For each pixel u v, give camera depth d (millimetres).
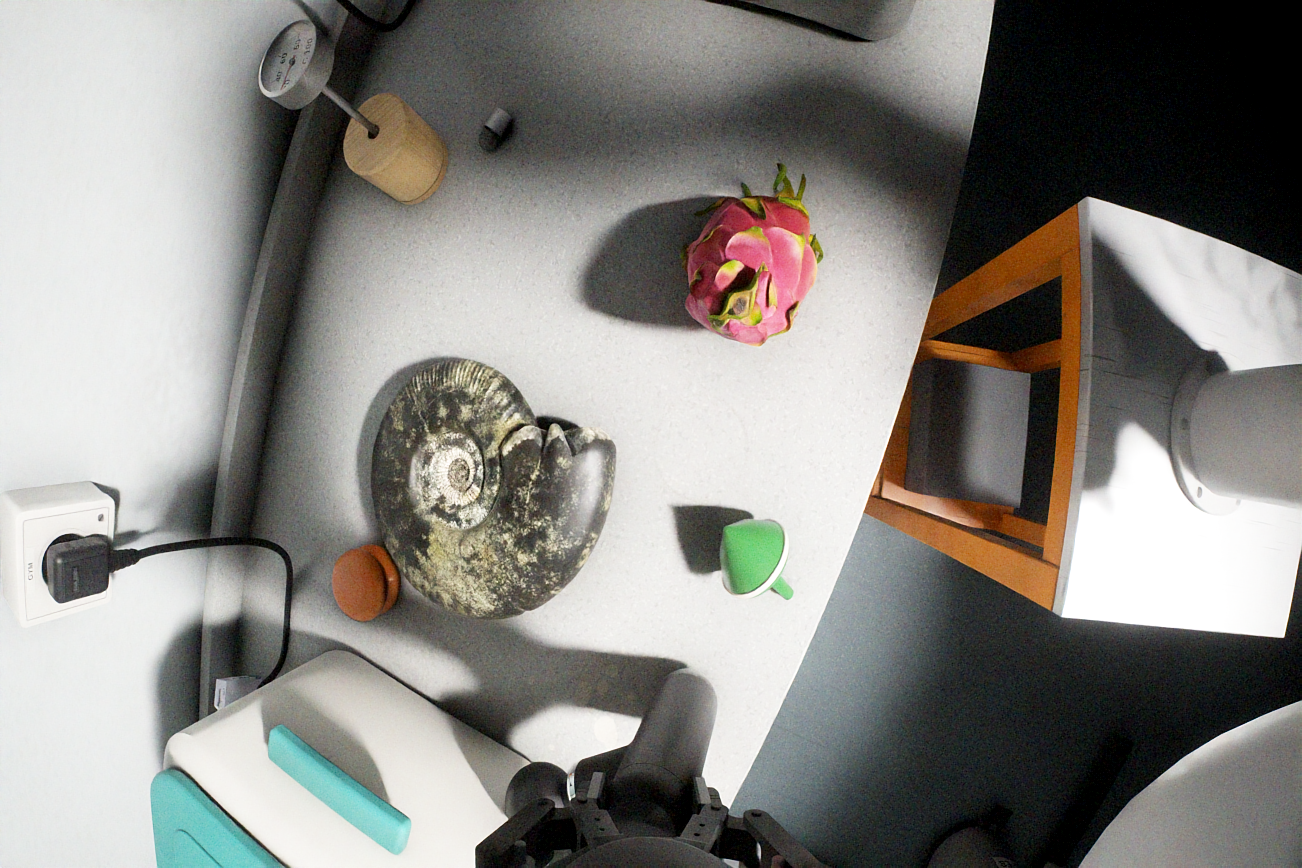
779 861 174
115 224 274
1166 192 727
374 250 404
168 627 444
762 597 352
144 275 312
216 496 441
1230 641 791
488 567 355
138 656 415
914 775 1126
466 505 368
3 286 215
